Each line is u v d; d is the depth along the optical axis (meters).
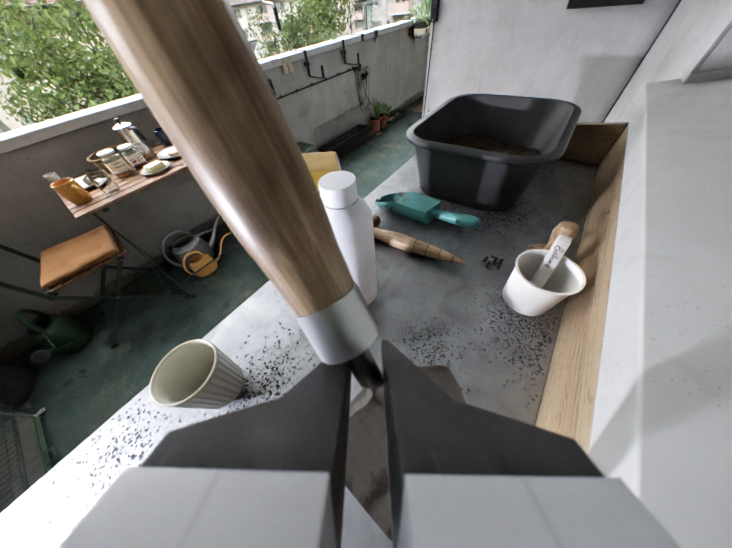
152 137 1.478
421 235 0.492
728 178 0.249
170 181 1.649
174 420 0.309
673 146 0.313
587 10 0.911
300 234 0.057
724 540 0.102
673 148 0.310
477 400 0.290
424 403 0.058
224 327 0.394
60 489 0.273
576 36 0.969
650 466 0.123
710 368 0.144
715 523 0.106
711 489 0.113
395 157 2.566
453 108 0.629
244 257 1.760
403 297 0.397
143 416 0.316
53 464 1.015
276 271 0.060
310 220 0.058
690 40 0.517
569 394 0.234
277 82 1.947
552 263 0.325
